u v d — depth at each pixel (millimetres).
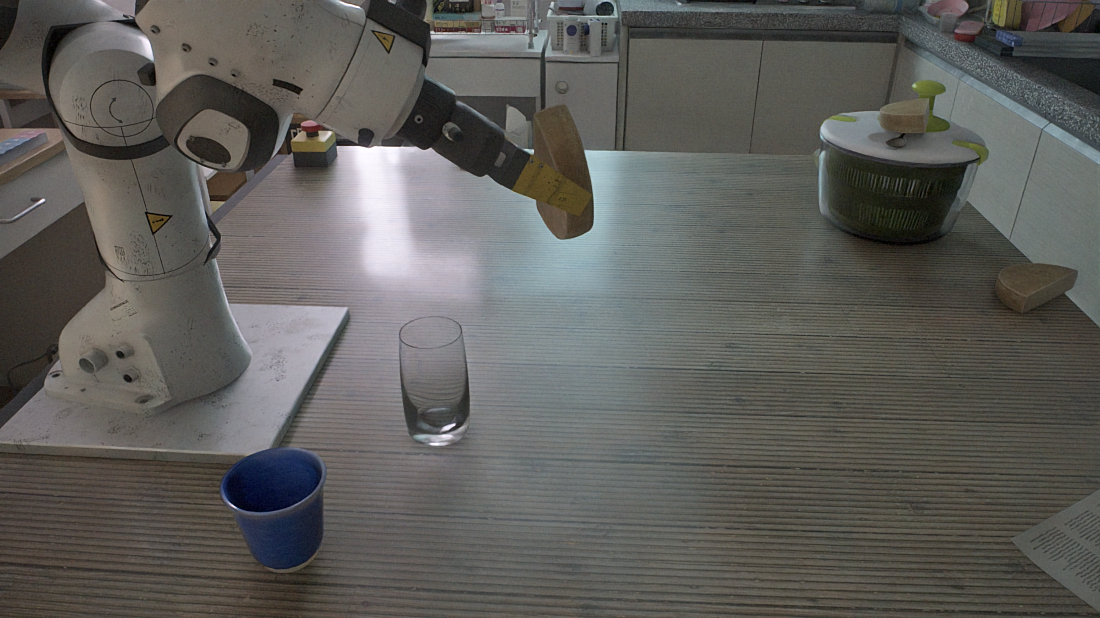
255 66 518
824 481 770
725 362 953
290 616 630
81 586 654
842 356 964
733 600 645
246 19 499
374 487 763
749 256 1208
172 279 811
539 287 1120
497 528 716
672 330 1018
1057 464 789
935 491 756
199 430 813
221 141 567
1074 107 1626
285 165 1568
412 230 1291
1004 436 828
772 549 693
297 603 642
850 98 2725
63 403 852
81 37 670
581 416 861
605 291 1109
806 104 2743
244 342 927
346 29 532
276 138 585
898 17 2567
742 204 1390
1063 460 794
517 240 1257
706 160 1593
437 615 633
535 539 705
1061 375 927
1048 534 703
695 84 2729
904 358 960
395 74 547
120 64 650
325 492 756
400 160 1592
